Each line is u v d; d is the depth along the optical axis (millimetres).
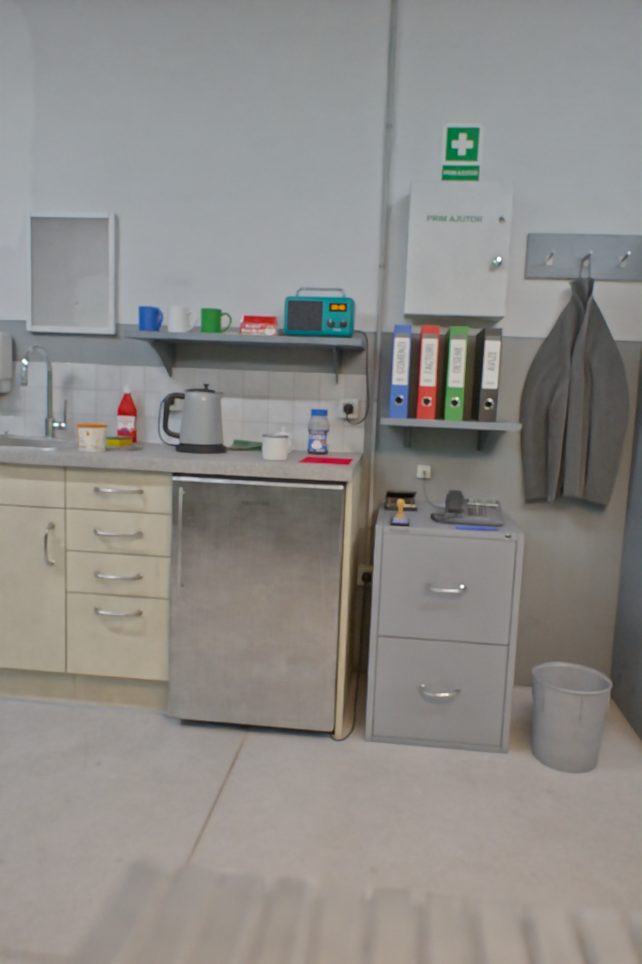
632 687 2526
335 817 1906
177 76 2677
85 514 2330
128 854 1721
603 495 2603
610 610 2758
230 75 2657
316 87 2632
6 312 2853
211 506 2243
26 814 1862
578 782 2133
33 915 1513
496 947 445
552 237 2599
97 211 2768
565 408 2565
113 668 2386
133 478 2299
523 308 2654
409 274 2534
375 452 2774
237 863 1705
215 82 2666
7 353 2818
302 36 2616
